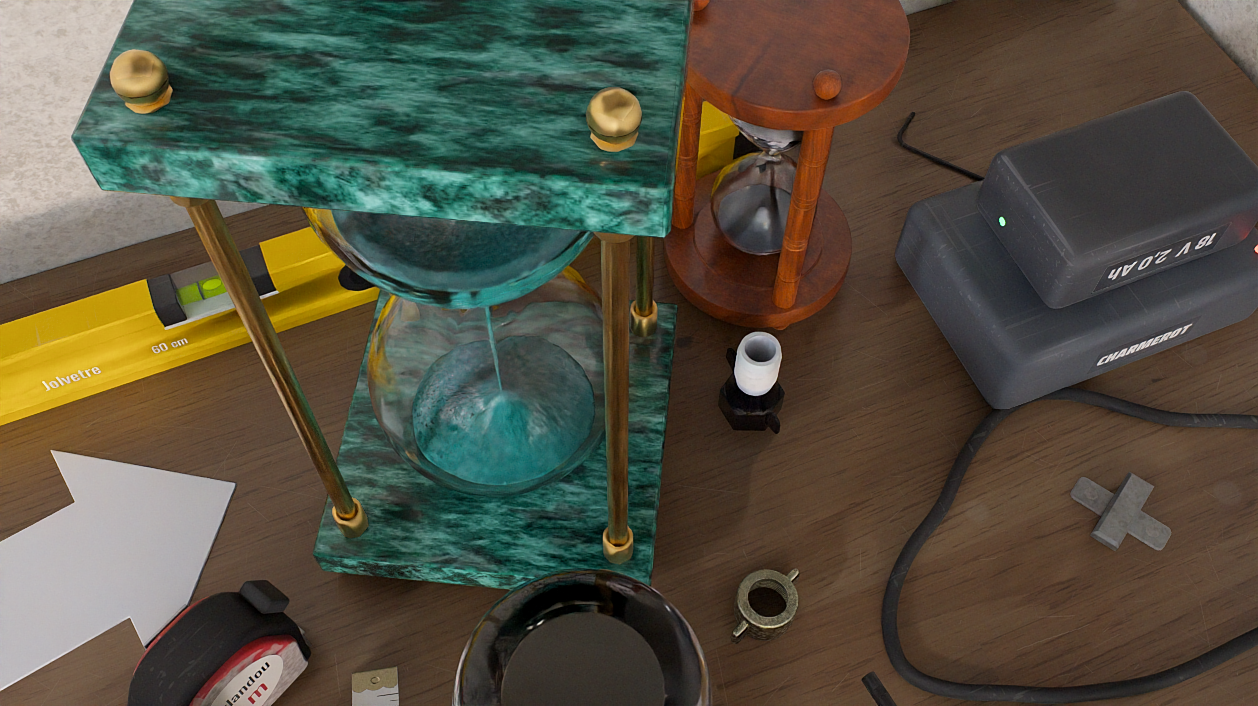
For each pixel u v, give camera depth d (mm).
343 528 520
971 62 731
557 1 321
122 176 305
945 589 554
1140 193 553
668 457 588
